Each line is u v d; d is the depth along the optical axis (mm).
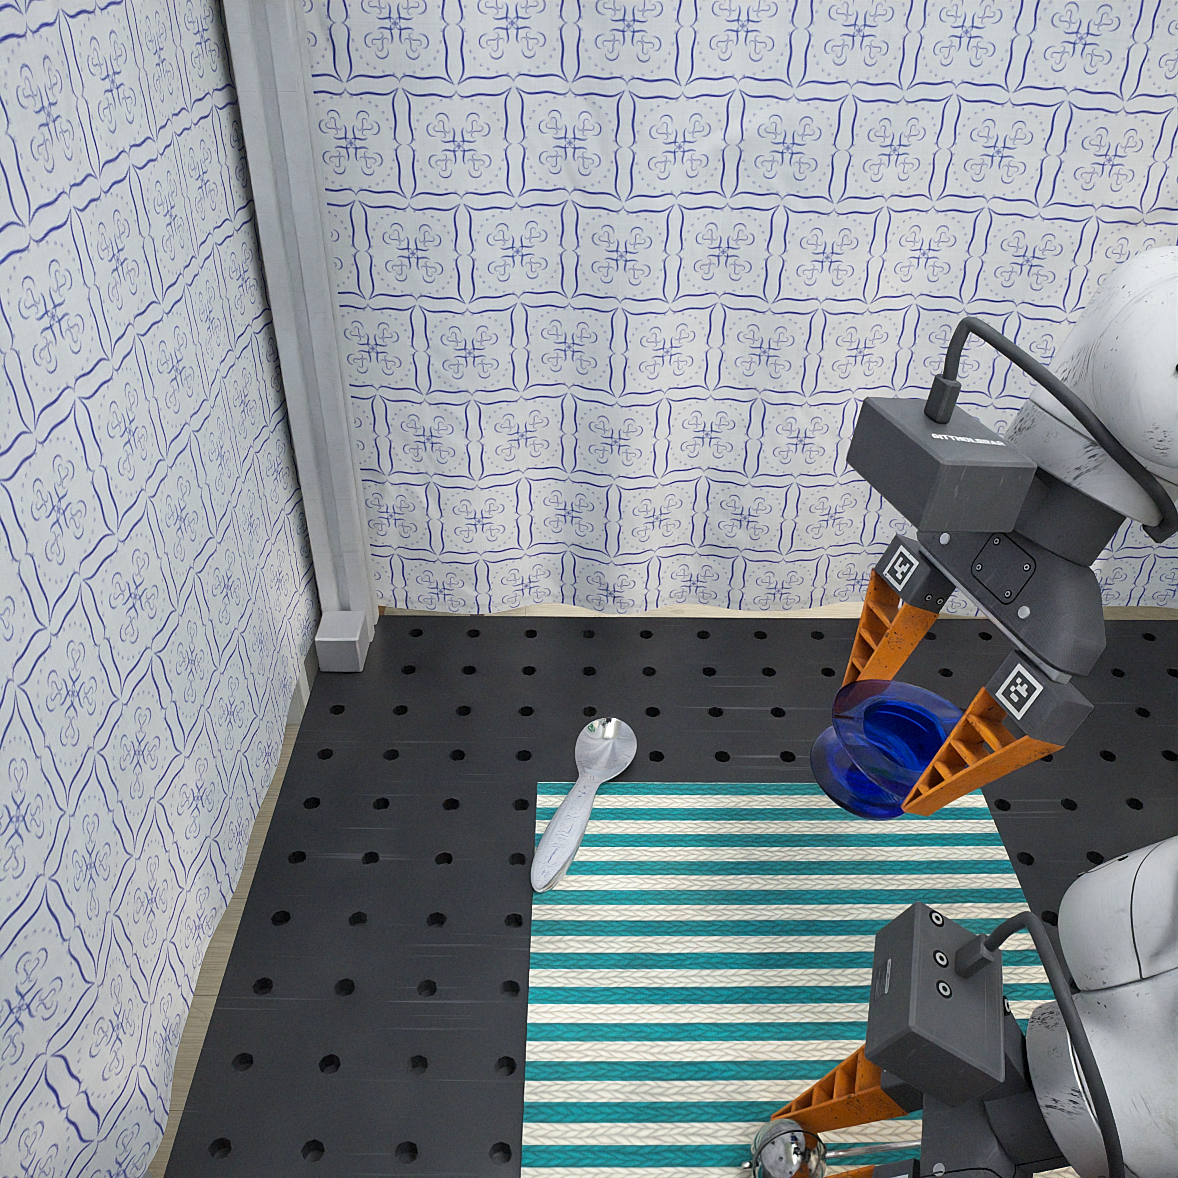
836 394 822
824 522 896
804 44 672
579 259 760
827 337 792
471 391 810
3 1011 414
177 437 586
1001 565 467
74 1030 461
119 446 507
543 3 662
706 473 873
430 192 722
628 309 772
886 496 430
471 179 716
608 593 928
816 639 929
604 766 780
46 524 446
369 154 711
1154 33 661
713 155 719
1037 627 443
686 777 777
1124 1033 395
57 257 443
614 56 673
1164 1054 381
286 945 653
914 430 417
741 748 803
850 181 723
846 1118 525
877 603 550
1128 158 709
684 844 720
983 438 421
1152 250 422
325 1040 600
